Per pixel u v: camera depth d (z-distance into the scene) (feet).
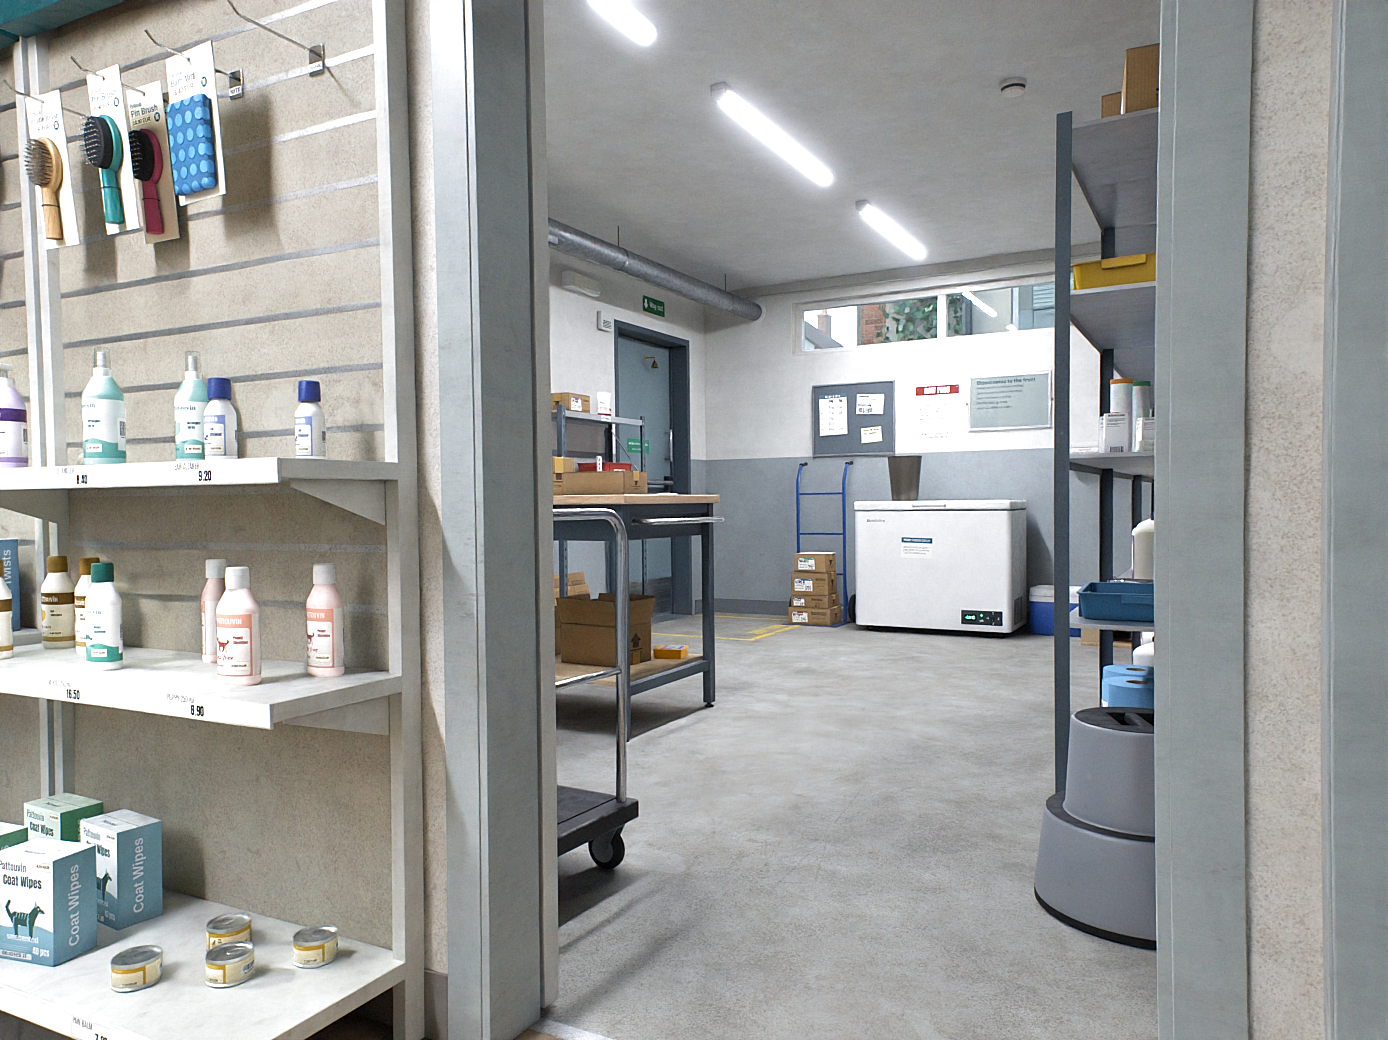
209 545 5.941
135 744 6.344
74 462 6.567
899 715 12.910
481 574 5.026
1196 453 3.445
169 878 6.212
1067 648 7.977
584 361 20.385
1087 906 6.450
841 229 19.285
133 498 6.281
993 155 15.303
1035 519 21.323
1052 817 6.813
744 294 24.490
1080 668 16.364
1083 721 6.776
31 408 6.645
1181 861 3.509
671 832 8.444
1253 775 3.415
